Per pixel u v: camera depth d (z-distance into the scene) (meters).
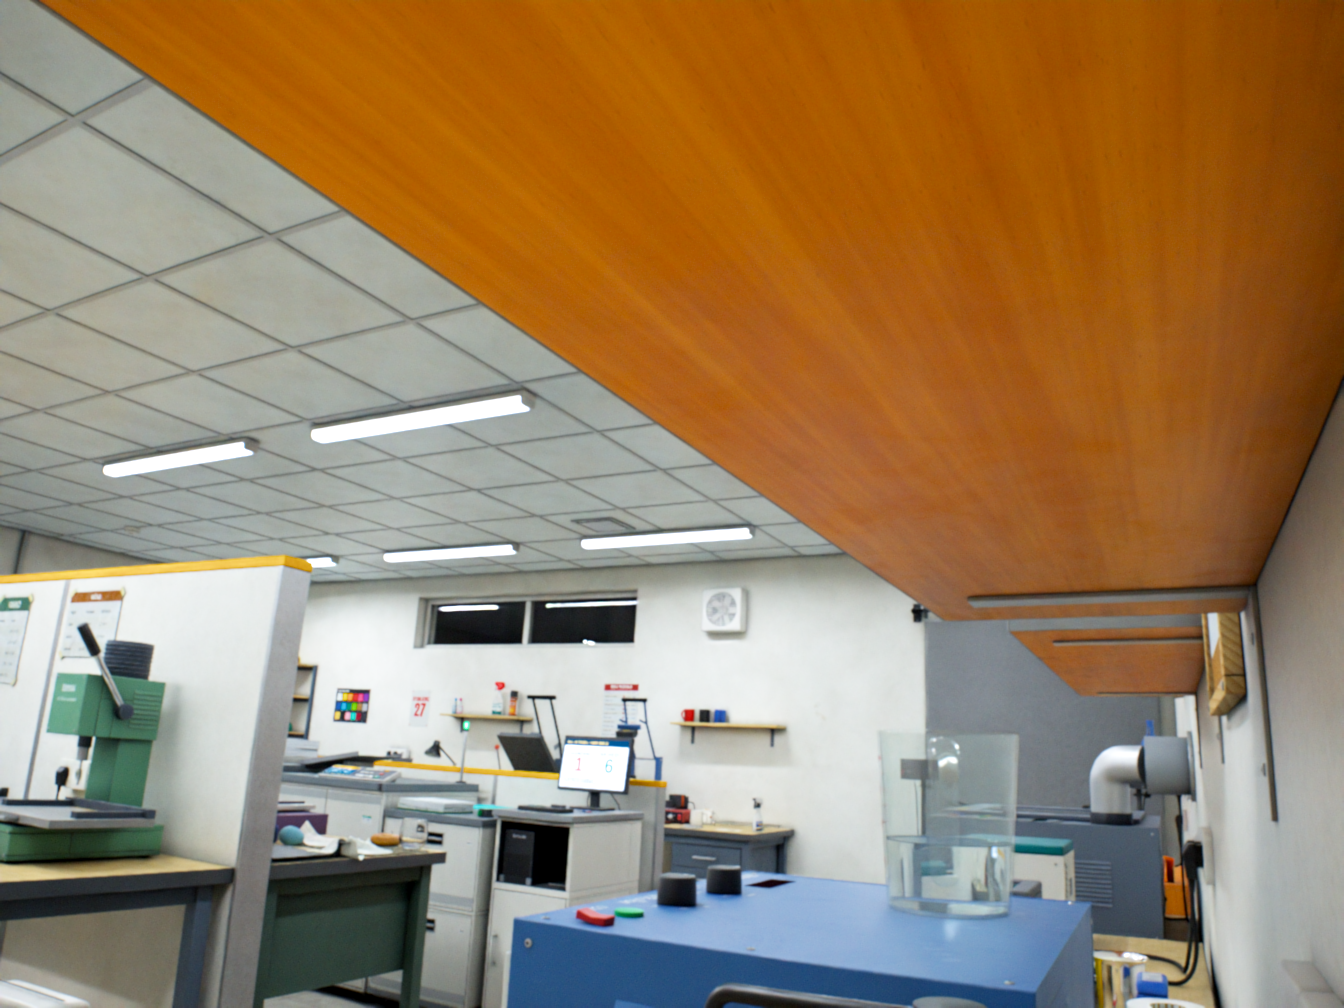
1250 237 0.202
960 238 0.211
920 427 0.330
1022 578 0.577
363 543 6.837
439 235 0.221
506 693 7.360
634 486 5.034
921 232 0.209
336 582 8.568
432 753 7.098
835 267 0.227
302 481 5.267
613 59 0.161
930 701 5.750
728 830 5.642
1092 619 1.028
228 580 2.616
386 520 6.095
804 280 0.234
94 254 2.812
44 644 2.985
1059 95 0.163
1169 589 0.587
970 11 0.146
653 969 0.576
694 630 6.742
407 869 2.902
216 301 3.102
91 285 3.015
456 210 0.210
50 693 2.899
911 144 0.180
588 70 0.164
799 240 0.216
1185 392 0.287
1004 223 0.204
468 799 5.002
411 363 3.550
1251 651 0.627
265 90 0.172
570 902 3.959
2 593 3.197
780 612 6.472
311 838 3.096
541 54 0.161
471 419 4.130
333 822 4.575
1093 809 2.320
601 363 0.290
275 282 2.955
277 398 3.983
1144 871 2.182
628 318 0.259
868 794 5.872
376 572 7.974
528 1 0.149
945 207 0.199
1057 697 5.416
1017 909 0.773
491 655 7.525
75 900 1.989
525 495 5.321
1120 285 0.227
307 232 2.651
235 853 2.332
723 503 5.277
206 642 2.593
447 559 7.270
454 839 4.228
